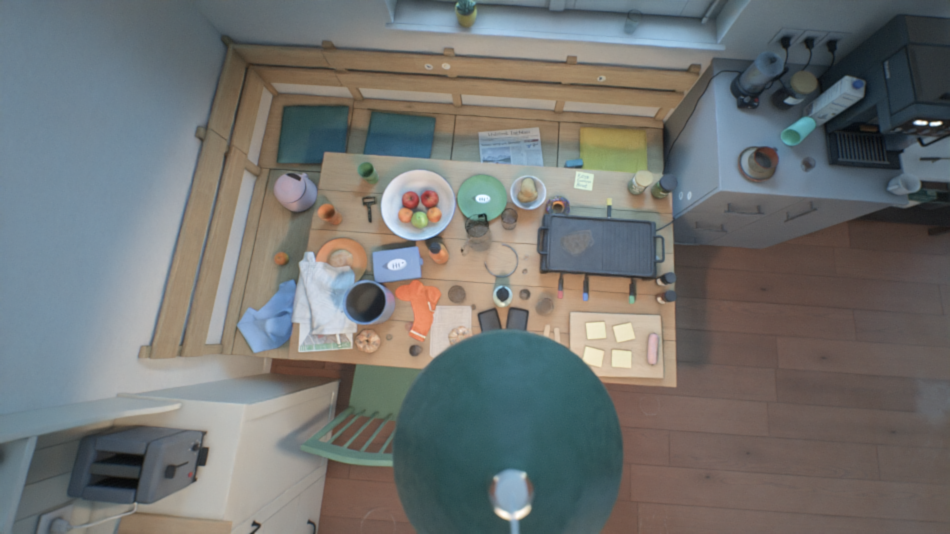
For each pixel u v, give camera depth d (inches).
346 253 59.61
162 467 43.02
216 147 63.40
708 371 86.00
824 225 70.29
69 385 45.42
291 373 85.78
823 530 79.31
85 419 40.22
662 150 77.58
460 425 20.96
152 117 53.73
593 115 79.18
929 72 49.93
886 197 57.22
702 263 91.17
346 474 81.48
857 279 90.41
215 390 60.78
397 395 67.86
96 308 47.98
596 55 63.97
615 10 59.61
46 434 42.71
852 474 81.55
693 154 67.60
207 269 63.35
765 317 88.53
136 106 51.28
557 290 60.15
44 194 41.62
